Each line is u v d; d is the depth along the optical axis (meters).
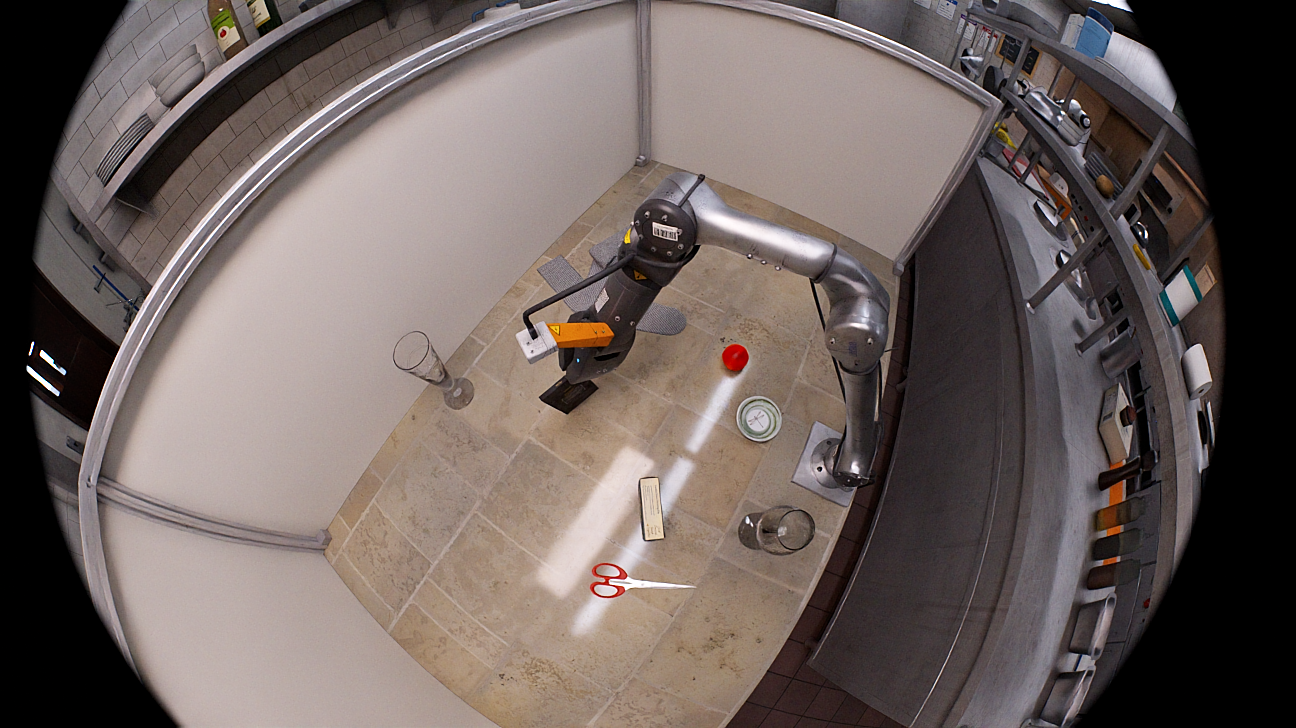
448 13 0.943
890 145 0.667
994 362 0.727
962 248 1.130
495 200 0.702
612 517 0.613
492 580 0.547
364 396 0.593
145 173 0.274
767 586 0.525
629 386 0.748
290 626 0.270
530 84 0.602
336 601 0.429
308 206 0.355
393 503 0.617
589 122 0.831
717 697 0.411
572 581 0.550
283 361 0.401
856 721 0.663
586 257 0.936
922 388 1.153
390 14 0.742
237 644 0.145
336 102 0.307
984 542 0.462
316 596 0.393
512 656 0.465
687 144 1.040
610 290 0.443
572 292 0.311
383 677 0.328
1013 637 0.226
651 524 0.528
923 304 1.418
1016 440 0.515
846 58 0.567
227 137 0.506
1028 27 0.444
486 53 0.475
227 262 0.266
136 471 0.138
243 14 0.307
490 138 0.601
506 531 0.599
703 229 0.332
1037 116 0.600
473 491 0.639
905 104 0.561
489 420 0.717
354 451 0.606
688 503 0.621
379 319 0.567
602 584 0.542
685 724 0.382
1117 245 0.244
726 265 0.907
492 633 0.489
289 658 0.209
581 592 0.539
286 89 0.610
